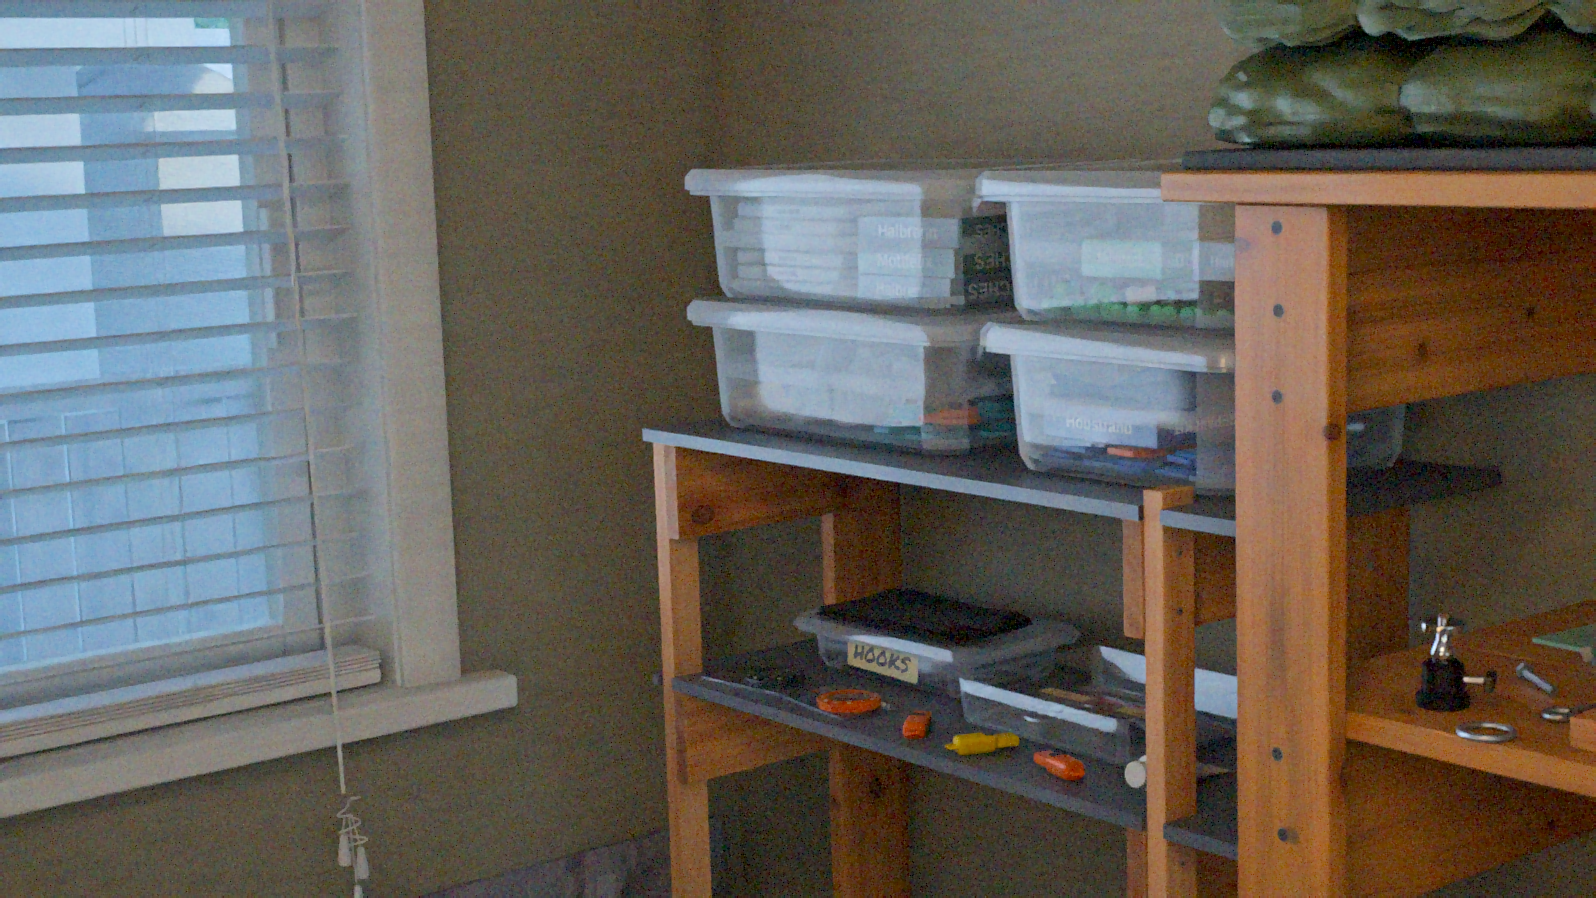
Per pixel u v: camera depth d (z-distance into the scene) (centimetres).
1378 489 173.5
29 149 210.6
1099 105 210.0
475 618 242.5
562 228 244.5
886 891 239.8
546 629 248.1
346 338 237.1
